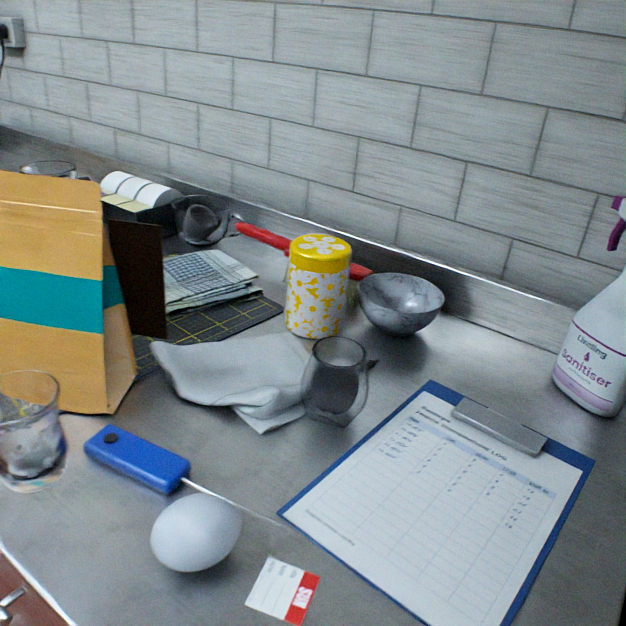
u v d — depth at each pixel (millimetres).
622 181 713
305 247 755
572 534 522
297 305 780
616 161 708
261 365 706
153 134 1237
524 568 482
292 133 1007
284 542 494
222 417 637
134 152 1302
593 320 667
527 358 797
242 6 962
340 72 900
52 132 1483
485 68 762
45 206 538
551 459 609
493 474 583
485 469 588
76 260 549
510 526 523
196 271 915
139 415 628
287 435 619
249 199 1087
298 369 713
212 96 1087
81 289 558
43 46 1360
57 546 470
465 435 635
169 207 1065
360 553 486
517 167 790
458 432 639
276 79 981
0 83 1553
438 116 831
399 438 623
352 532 505
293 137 1009
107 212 1110
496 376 751
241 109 1056
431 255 933
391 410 671
